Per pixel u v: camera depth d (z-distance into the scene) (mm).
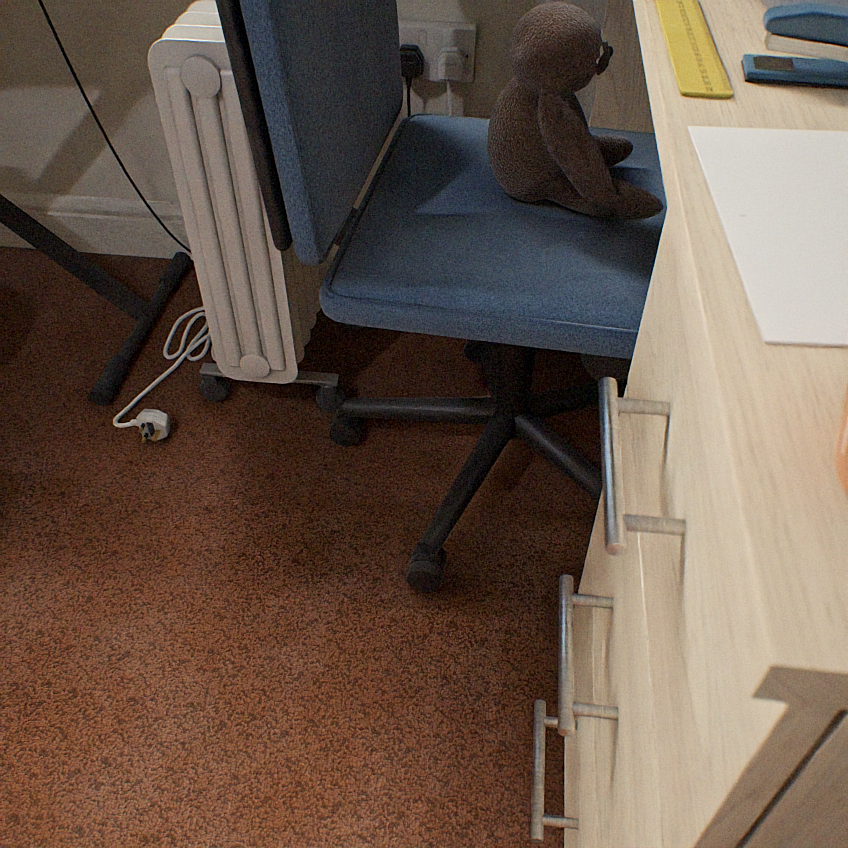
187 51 955
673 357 524
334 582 1149
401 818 924
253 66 755
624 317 832
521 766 966
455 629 1096
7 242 1746
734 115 520
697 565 421
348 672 1052
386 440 1346
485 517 1232
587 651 806
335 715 1010
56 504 1248
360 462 1311
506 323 842
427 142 1084
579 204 938
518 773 961
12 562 1172
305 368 1474
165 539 1201
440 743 986
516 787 949
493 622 1104
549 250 905
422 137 1098
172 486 1274
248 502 1252
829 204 440
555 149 876
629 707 568
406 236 936
